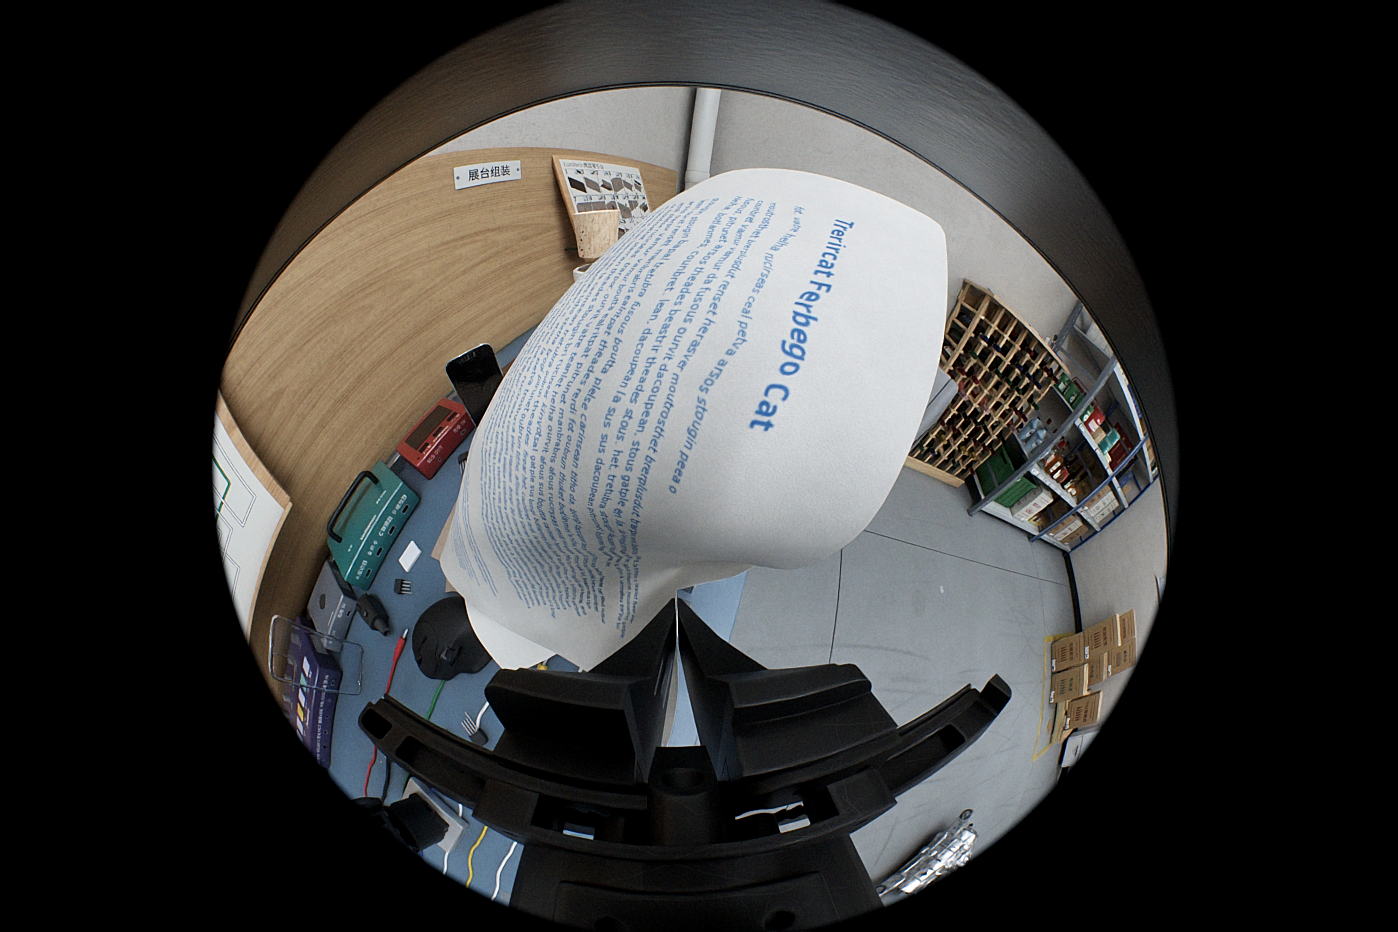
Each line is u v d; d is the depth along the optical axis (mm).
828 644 882
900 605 980
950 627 884
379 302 186
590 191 459
